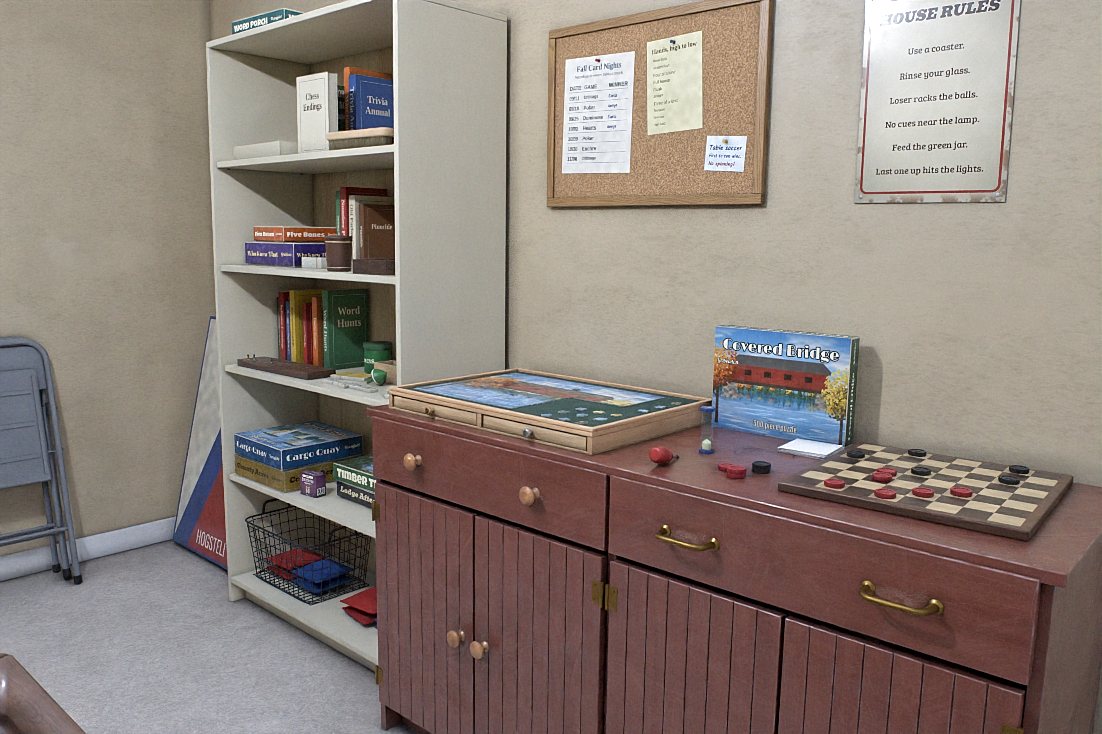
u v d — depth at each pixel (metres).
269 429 2.866
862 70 1.677
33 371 2.938
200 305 3.453
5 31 2.843
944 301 1.621
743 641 1.398
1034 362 1.527
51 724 0.809
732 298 1.925
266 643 2.598
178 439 3.445
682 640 1.480
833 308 1.770
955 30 1.556
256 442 2.703
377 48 2.621
